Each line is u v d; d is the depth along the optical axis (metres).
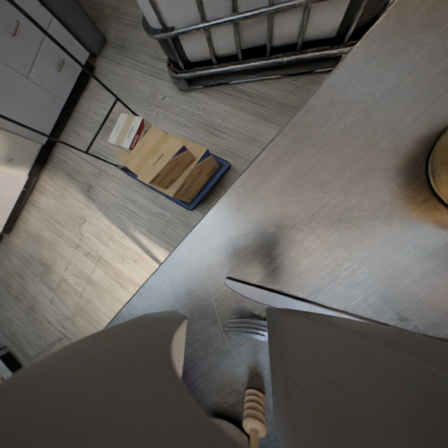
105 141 1.303
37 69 1.077
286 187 0.128
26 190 1.566
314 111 0.120
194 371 0.162
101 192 1.346
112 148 1.287
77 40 1.175
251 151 0.993
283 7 0.621
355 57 0.111
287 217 0.129
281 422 0.055
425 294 0.108
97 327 1.451
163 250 1.211
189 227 1.140
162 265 0.165
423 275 0.108
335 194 0.119
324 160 0.120
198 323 0.157
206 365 0.158
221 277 0.148
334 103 0.116
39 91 1.150
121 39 1.205
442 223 0.104
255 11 0.643
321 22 0.672
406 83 0.105
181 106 1.103
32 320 1.714
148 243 1.245
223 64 0.890
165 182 0.701
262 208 0.134
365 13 0.632
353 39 0.745
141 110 1.193
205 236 0.150
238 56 0.831
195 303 0.157
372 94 0.110
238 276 0.144
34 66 1.060
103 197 1.343
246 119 0.990
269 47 0.772
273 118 0.948
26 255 1.677
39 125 1.275
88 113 1.335
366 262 0.117
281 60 0.817
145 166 0.631
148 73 1.159
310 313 0.059
